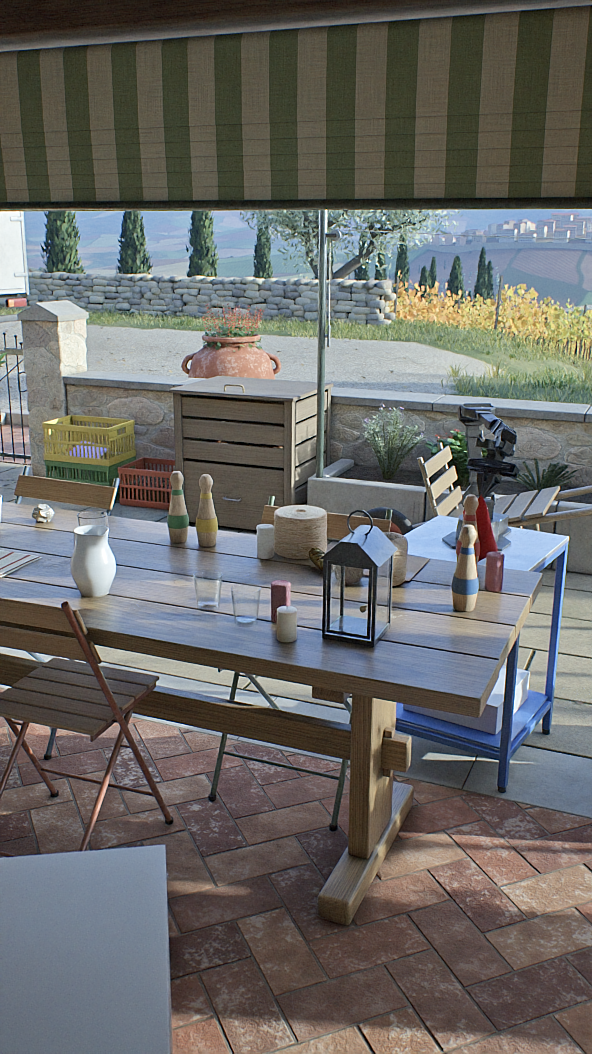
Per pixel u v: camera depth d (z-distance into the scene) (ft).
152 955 3.688
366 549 7.095
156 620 7.748
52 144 10.318
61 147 10.297
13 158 10.559
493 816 9.479
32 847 8.931
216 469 18.502
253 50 9.213
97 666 7.671
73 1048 3.262
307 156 9.310
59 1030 3.336
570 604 15.052
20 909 3.936
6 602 7.465
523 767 10.363
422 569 9.005
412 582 8.659
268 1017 7.003
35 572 8.837
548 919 8.040
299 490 18.393
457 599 7.948
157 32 9.644
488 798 9.782
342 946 7.716
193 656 7.276
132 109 9.849
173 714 9.194
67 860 4.248
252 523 18.511
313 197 9.412
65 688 8.687
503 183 8.705
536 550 9.932
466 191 8.847
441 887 8.438
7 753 10.558
